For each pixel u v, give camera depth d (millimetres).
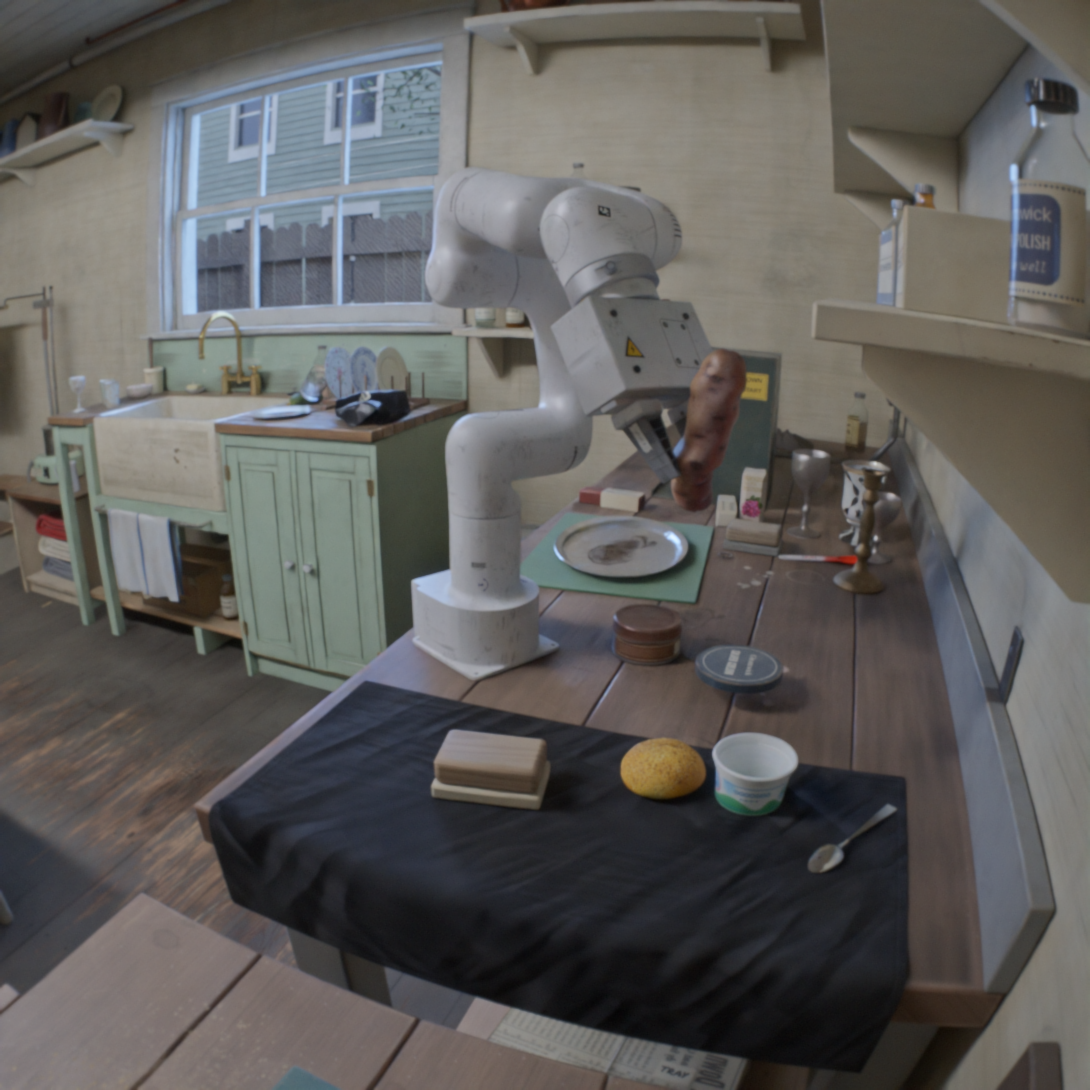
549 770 707
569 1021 552
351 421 2239
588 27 2020
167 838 1805
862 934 502
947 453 444
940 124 980
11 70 2633
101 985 439
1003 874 473
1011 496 436
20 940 1347
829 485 1753
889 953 479
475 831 632
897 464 1824
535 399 2641
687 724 801
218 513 2496
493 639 894
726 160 2180
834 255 2167
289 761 713
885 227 1865
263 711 2456
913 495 1443
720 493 1556
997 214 809
